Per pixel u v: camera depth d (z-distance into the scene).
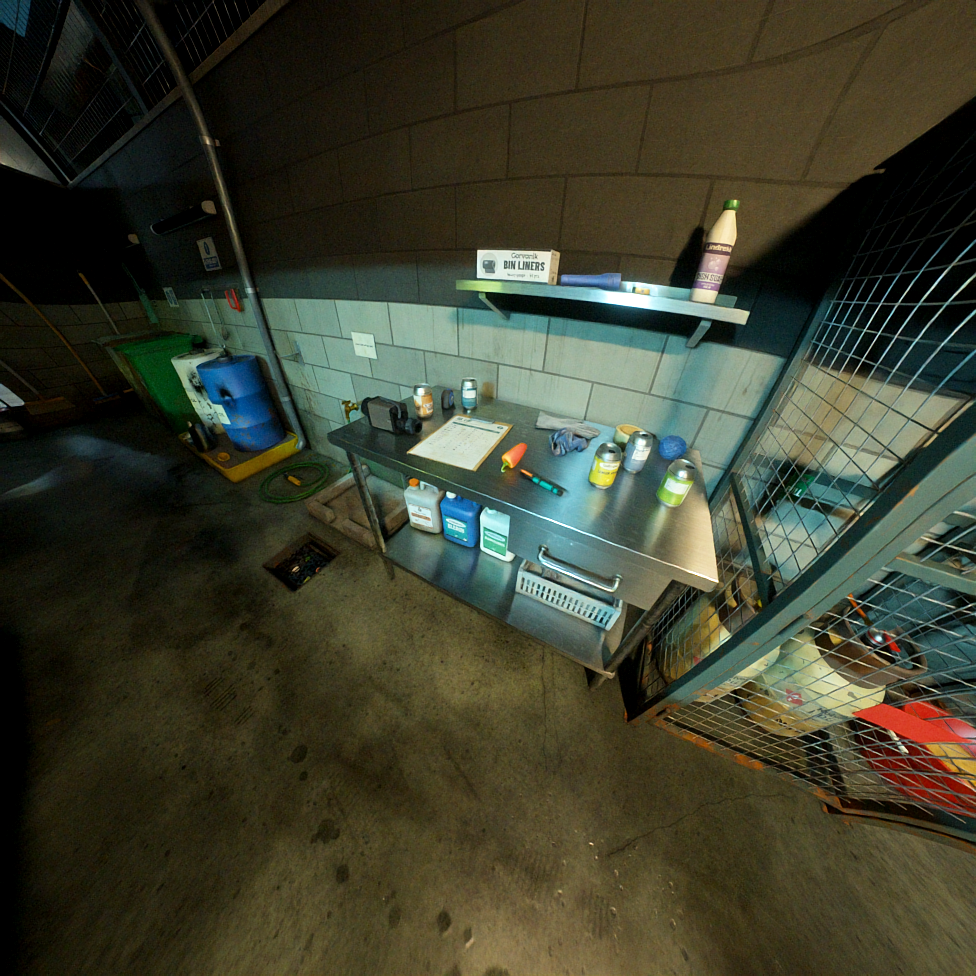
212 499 1.789
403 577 1.434
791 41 0.448
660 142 0.607
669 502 0.680
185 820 0.649
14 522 1.450
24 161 2.367
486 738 0.916
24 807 0.663
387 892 0.593
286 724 0.883
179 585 1.257
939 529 0.703
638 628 0.741
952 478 0.262
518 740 0.916
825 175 0.506
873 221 0.482
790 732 0.822
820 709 0.716
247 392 1.870
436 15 0.635
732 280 0.694
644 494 0.735
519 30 0.590
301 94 0.894
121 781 0.693
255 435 2.021
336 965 0.514
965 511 0.655
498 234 0.901
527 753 0.885
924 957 0.581
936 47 0.410
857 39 0.426
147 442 2.344
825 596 0.410
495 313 1.052
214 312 2.034
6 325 2.184
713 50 0.487
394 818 0.720
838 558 0.372
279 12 0.787
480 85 0.687
